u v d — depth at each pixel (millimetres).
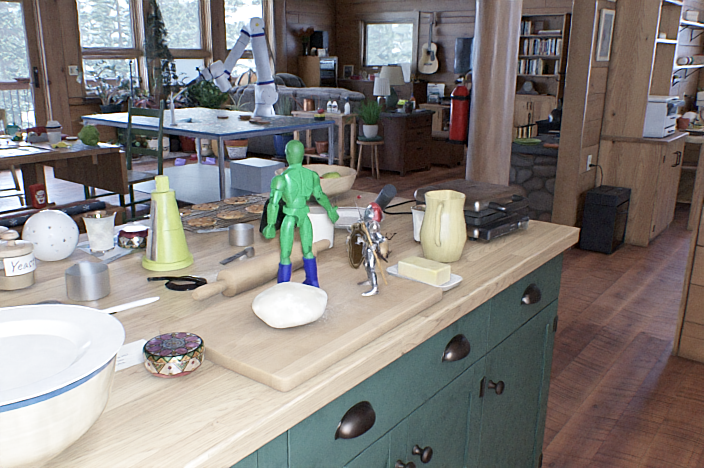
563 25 8924
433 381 1263
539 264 1557
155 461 742
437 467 1372
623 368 2913
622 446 2332
